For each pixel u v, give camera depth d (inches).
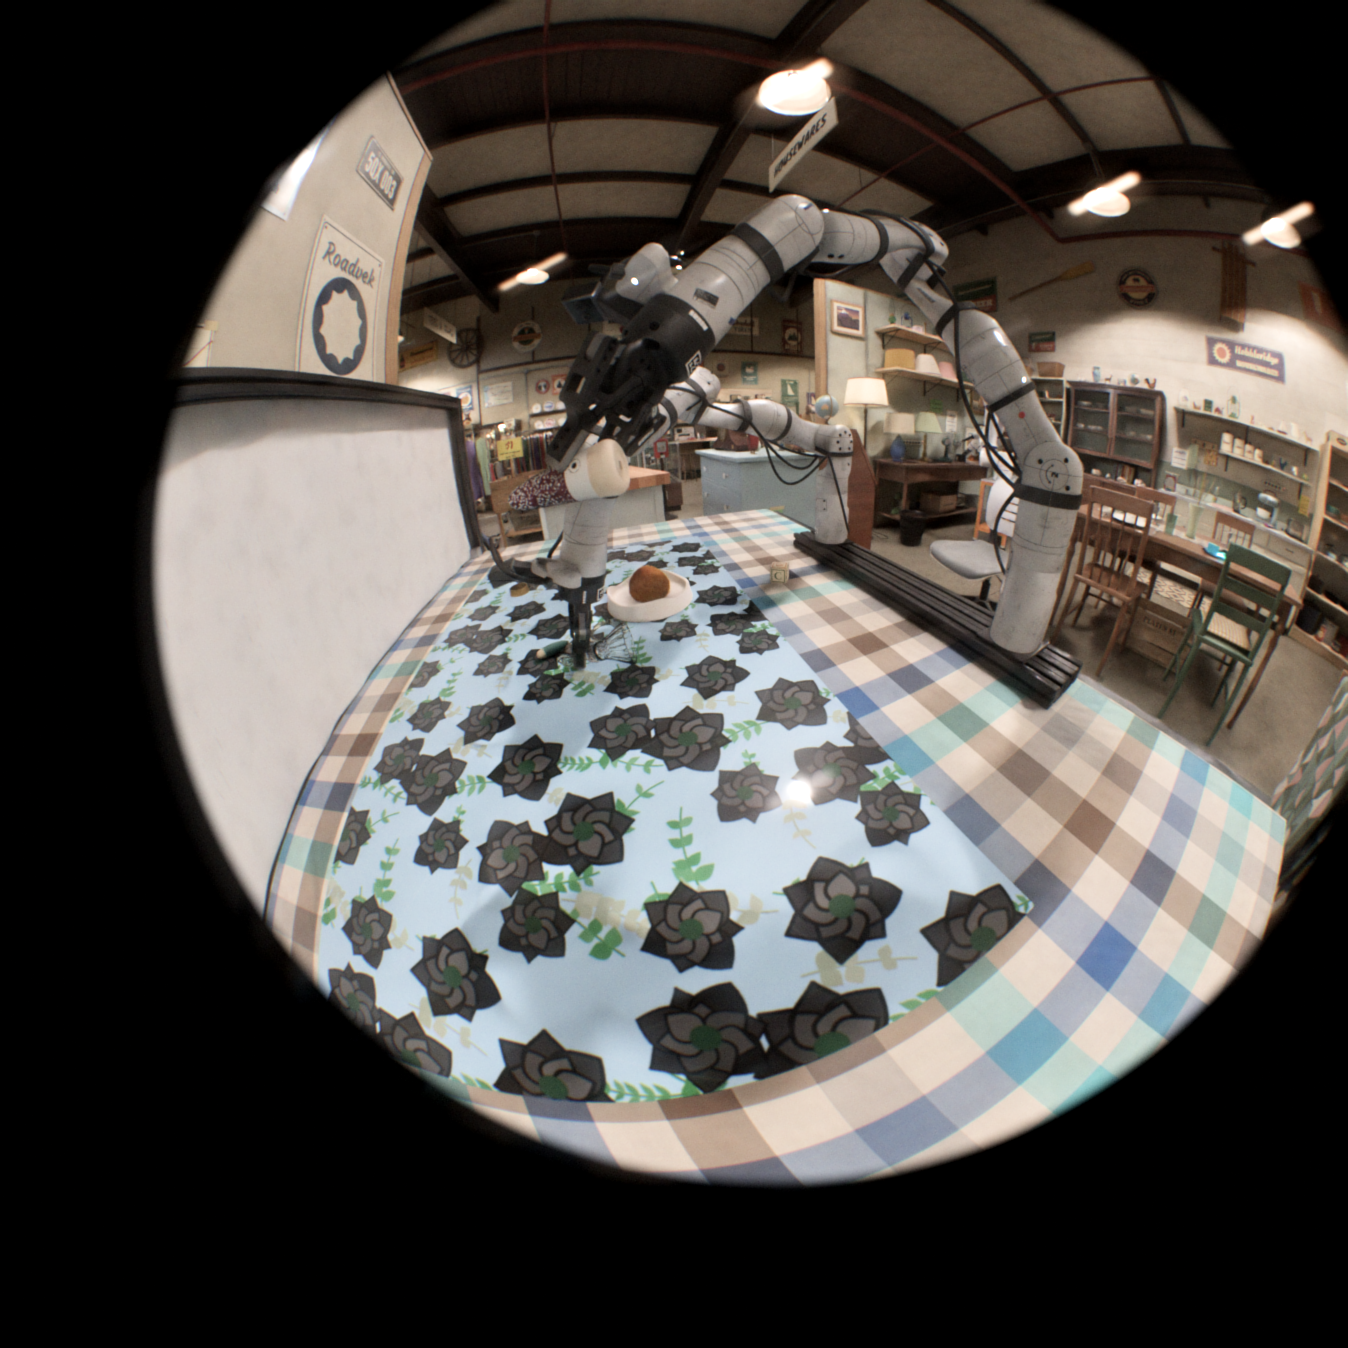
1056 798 10.97
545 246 148.28
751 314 279.48
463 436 38.81
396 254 17.53
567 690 19.42
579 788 13.08
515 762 13.70
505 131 43.77
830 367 121.98
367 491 19.25
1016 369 15.55
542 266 130.91
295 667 8.50
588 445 17.03
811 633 25.99
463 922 5.50
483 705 17.02
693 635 25.83
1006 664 19.02
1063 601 83.09
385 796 8.86
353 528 17.04
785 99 47.33
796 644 24.71
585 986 5.08
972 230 144.18
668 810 12.64
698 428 285.49
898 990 5.42
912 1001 4.92
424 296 140.03
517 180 77.40
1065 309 117.46
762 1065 3.28
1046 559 16.74
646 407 11.23
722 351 282.05
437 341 173.74
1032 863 8.55
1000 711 16.96
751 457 65.25
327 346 12.08
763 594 32.17
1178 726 33.80
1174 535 45.78
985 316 15.46
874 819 12.10
